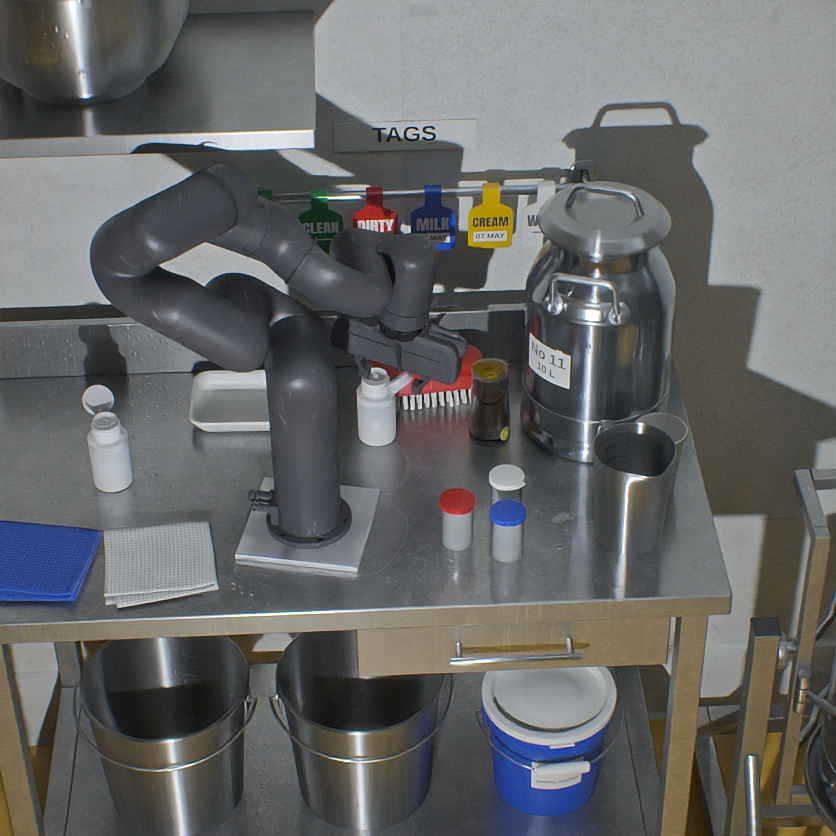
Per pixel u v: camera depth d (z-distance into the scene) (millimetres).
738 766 3191
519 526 2870
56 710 3717
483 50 2928
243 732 3244
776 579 3619
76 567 2791
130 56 2567
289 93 2670
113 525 2882
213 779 3198
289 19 2848
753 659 3040
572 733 3153
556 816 3290
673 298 2879
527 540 2845
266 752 3412
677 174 3076
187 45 2786
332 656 3335
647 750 3406
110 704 3307
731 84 2983
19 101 2660
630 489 2731
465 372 3063
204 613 2730
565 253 2814
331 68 2935
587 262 2798
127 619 2724
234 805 3302
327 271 2678
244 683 3181
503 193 3015
